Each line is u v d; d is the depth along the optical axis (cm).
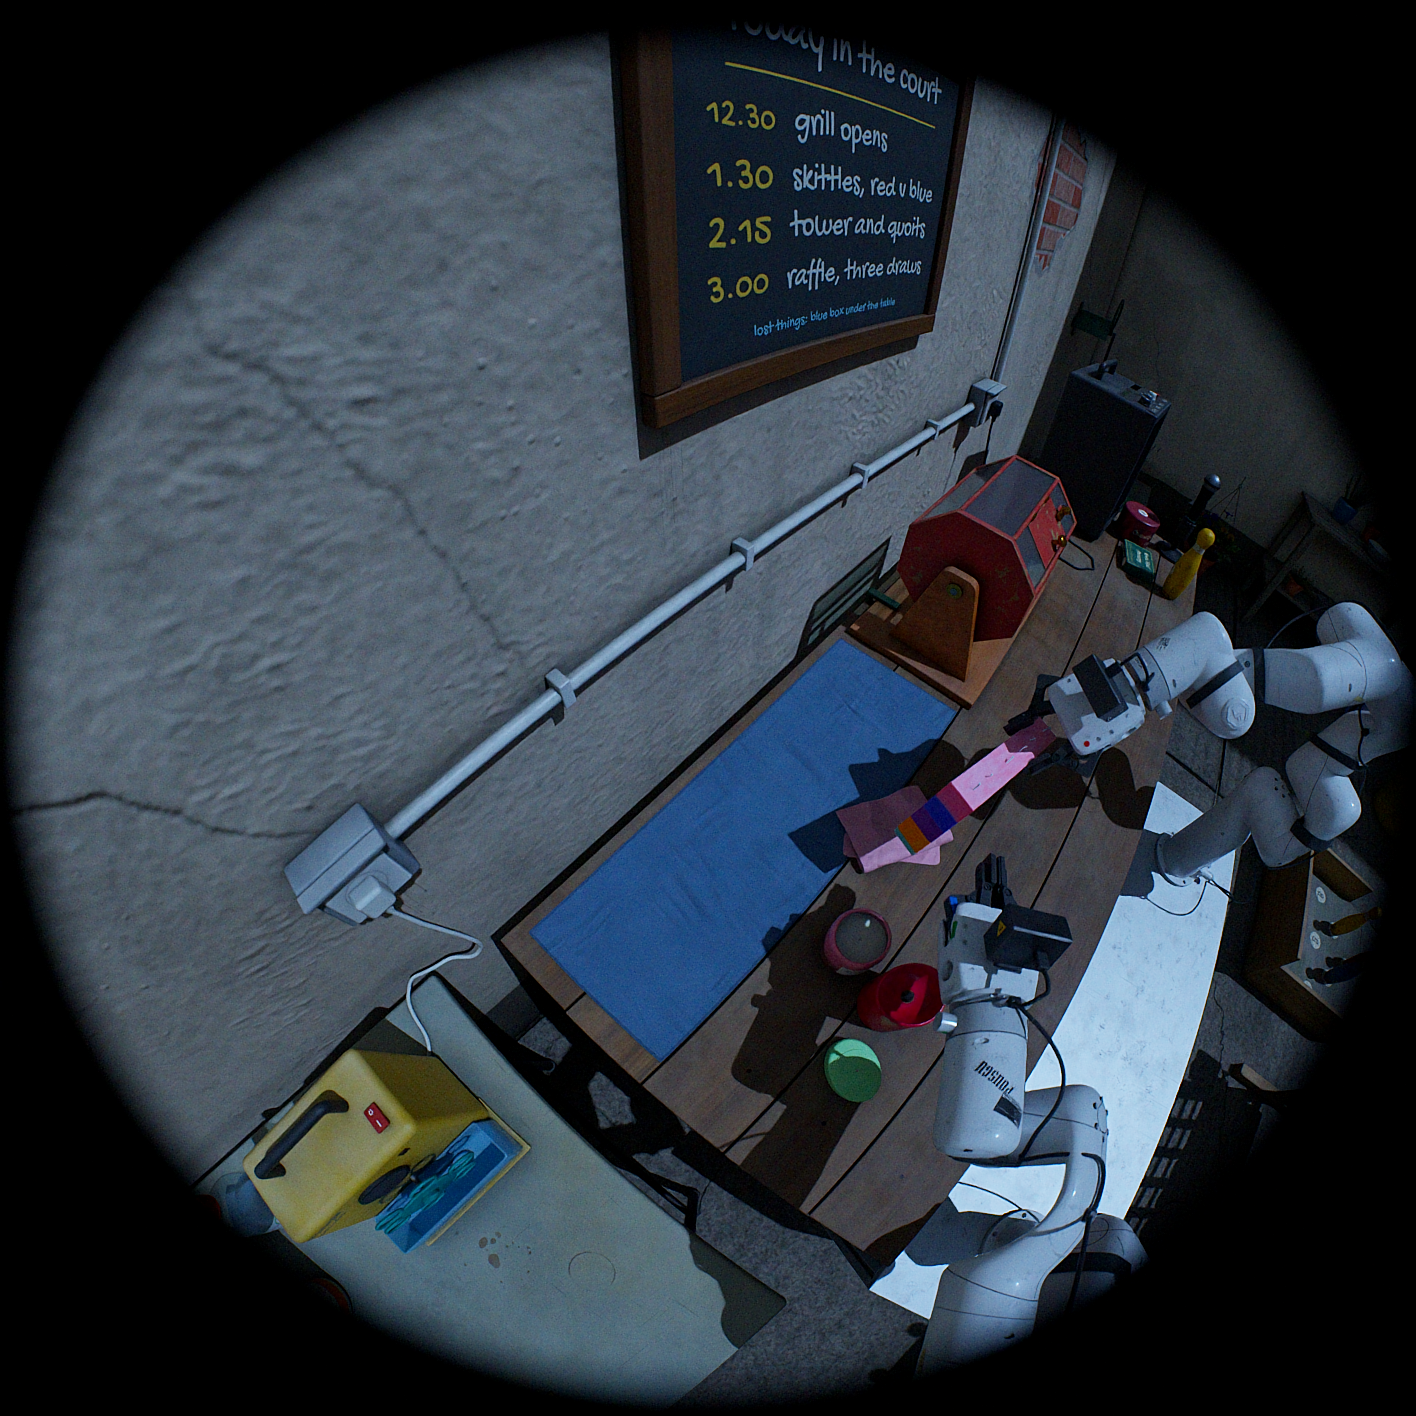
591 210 29.1
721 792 84.5
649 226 31.4
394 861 48.8
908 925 71.9
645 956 70.2
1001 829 79.8
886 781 85.2
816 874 76.8
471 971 85.6
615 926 72.6
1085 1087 33.4
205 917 36.3
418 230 22.4
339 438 28.0
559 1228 48.0
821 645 101.5
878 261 53.8
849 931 65.8
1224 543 207.6
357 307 23.2
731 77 25.1
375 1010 67.7
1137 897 82.3
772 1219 97.2
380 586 37.4
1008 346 104.8
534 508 45.1
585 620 59.7
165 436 18.8
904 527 125.6
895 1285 49.1
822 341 56.0
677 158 28.7
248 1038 47.1
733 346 48.0
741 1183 103.2
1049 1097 34.3
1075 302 141.0
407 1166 40.5
